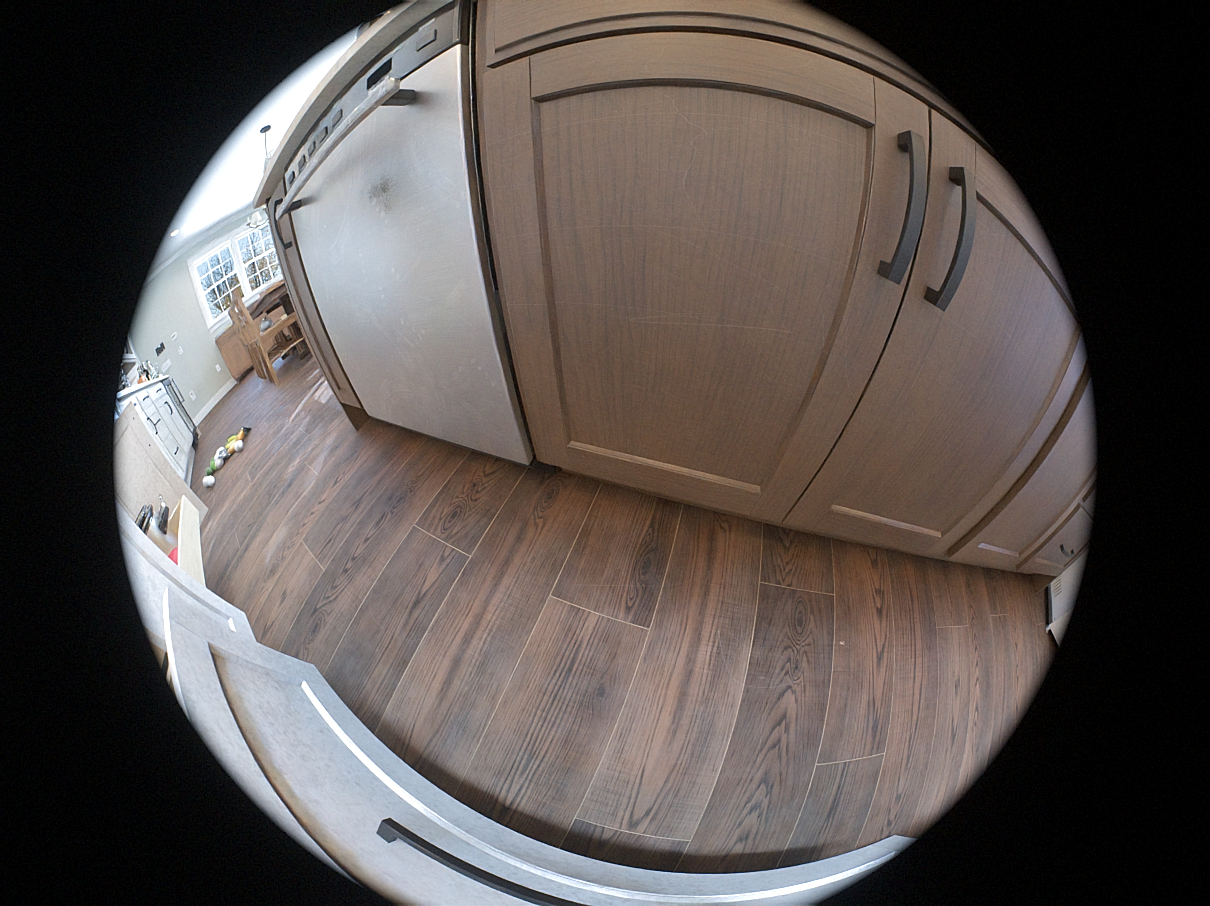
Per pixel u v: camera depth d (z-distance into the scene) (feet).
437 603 1.479
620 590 1.581
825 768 0.645
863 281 0.520
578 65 0.310
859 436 0.845
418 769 0.731
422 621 1.385
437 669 1.193
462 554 1.727
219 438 3.084
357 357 1.628
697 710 1.074
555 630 1.417
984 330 0.336
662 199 0.620
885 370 0.648
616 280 0.854
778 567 1.599
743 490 1.269
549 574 1.654
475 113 0.494
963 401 0.529
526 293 0.953
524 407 1.488
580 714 1.092
